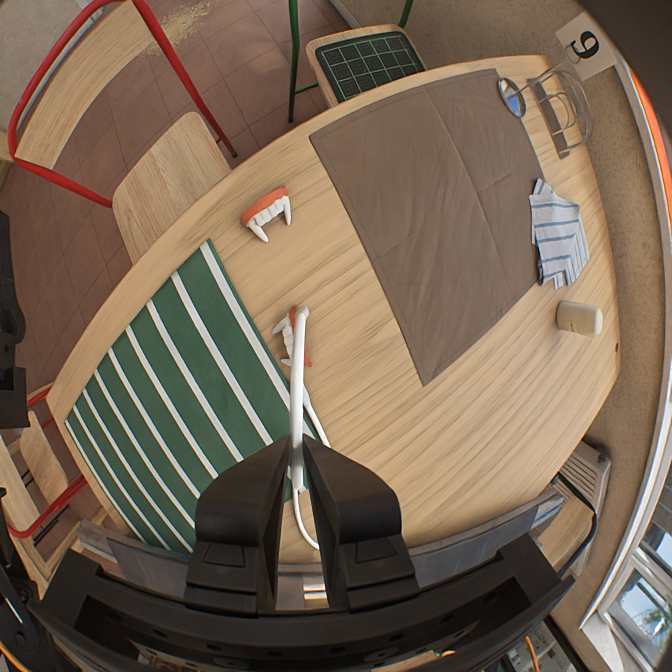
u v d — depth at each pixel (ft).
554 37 0.754
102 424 0.925
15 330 0.206
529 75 0.887
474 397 1.125
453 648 0.916
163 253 0.870
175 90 2.630
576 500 1.798
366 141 0.893
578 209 0.980
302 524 1.111
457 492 1.213
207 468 1.021
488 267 1.031
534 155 0.969
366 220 0.944
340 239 0.948
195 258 0.883
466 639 0.917
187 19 2.339
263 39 2.665
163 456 0.990
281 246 0.927
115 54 0.702
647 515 1.284
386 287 0.993
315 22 2.692
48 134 0.652
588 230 1.089
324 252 0.949
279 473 0.317
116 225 2.855
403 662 1.713
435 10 1.522
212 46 2.565
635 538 1.478
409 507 1.183
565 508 1.857
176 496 1.028
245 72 2.751
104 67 0.712
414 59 1.666
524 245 1.038
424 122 0.900
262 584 0.182
